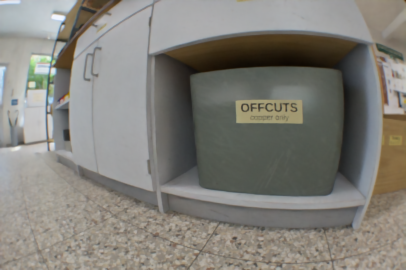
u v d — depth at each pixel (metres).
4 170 0.501
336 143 0.271
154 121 0.430
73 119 0.643
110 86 0.474
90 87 0.539
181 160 0.559
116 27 0.450
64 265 0.159
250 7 0.268
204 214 0.434
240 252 0.283
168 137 0.489
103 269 0.198
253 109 0.343
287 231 0.325
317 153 0.294
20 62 1.627
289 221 0.334
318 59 0.383
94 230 0.323
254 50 0.405
